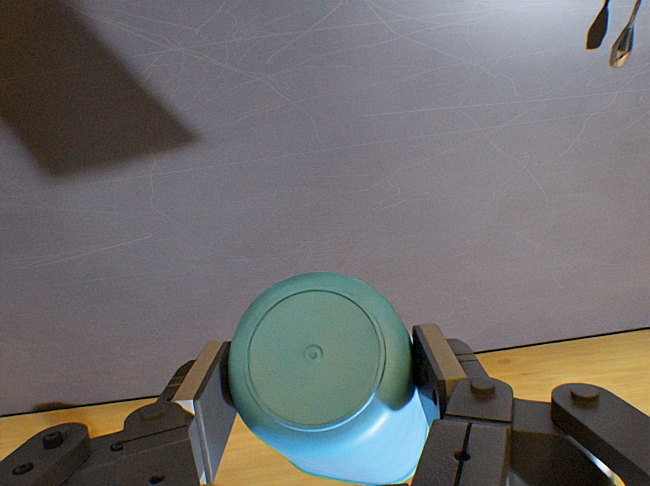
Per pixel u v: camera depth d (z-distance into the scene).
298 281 0.139
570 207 0.392
